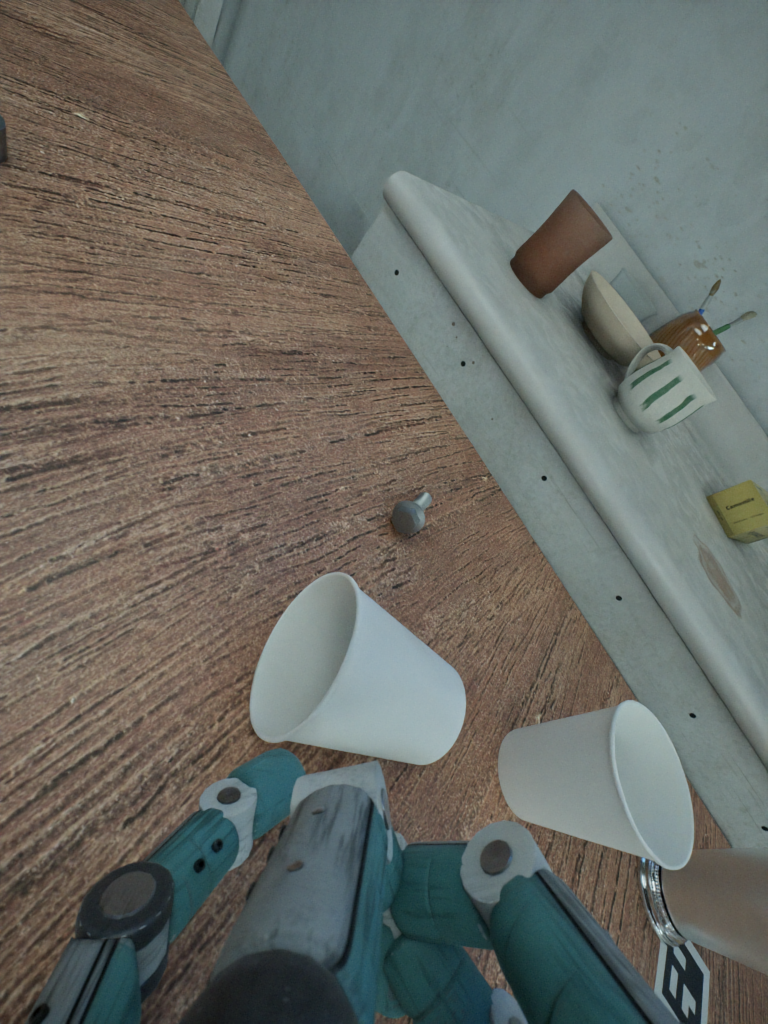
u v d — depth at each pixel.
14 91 0.282
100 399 0.224
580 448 0.448
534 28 0.825
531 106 0.872
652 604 0.468
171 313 0.279
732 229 0.746
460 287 0.470
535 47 0.834
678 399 0.515
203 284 0.310
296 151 1.281
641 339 0.728
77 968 0.070
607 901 0.280
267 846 0.181
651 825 0.237
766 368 0.778
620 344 0.616
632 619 0.488
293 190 0.458
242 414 0.278
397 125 1.062
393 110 1.055
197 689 0.192
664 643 0.473
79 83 0.326
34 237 0.243
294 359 0.334
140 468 0.221
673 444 0.709
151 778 0.167
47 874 0.139
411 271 0.520
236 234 0.361
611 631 0.509
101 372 0.231
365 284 0.460
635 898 0.296
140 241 0.291
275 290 0.358
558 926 0.066
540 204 0.923
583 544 0.496
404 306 0.543
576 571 0.513
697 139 0.735
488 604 0.343
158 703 0.180
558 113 0.848
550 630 0.379
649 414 0.538
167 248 0.304
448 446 0.414
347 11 1.043
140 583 0.197
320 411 0.325
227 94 0.467
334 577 0.209
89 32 0.364
